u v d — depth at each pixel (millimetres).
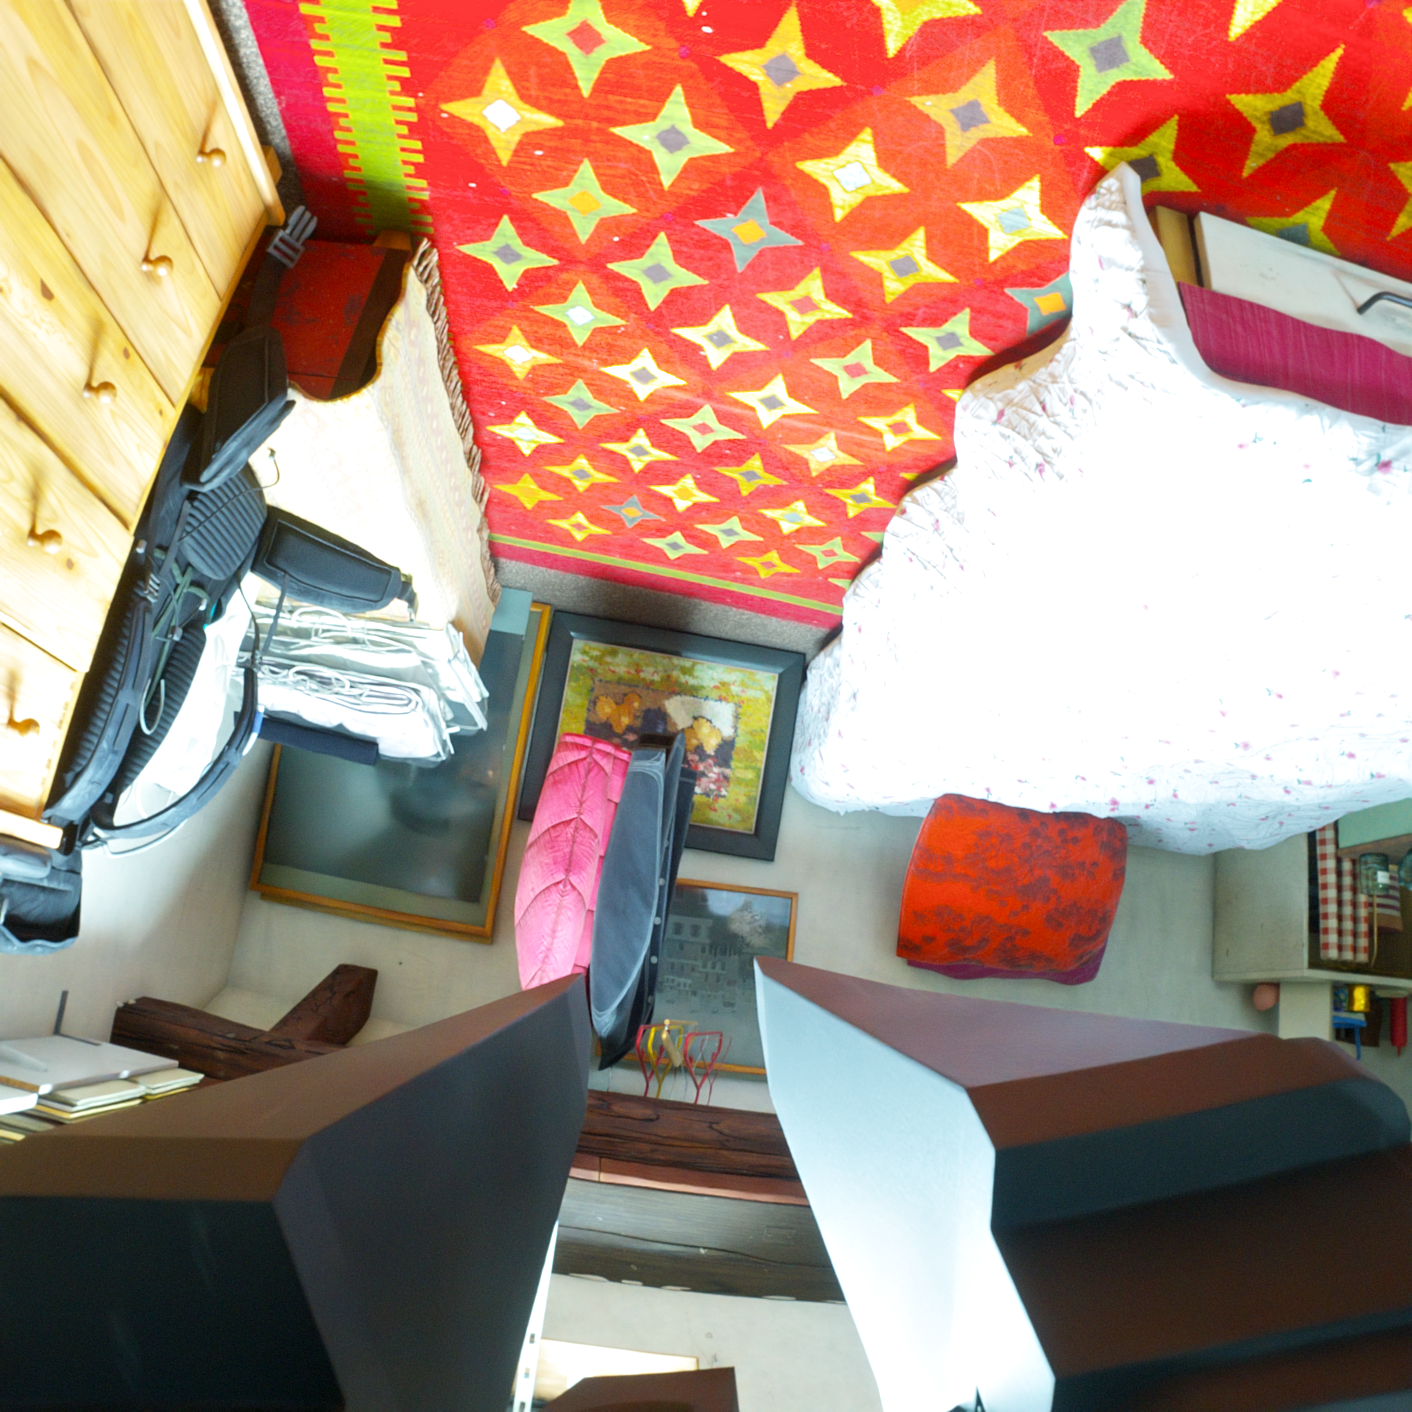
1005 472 1261
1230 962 2635
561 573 2429
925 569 1637
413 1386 60
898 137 1009
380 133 1092
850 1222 81
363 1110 59
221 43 898
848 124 1004
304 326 1185
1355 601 1126
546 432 1779
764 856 2647
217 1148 51
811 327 1380
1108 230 930
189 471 1104
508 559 2379
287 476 1313
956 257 1184
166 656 1249
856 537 2007
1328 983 2401
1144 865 2800
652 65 959
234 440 1067
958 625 1519
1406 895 2585
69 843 1141
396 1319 60
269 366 1082
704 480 1875
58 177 723
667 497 1964
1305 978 2349
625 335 1463
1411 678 1324
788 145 1049
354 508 1363
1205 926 2766
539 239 1268
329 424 1133
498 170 1144
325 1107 59
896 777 2163
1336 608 1160
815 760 2421
